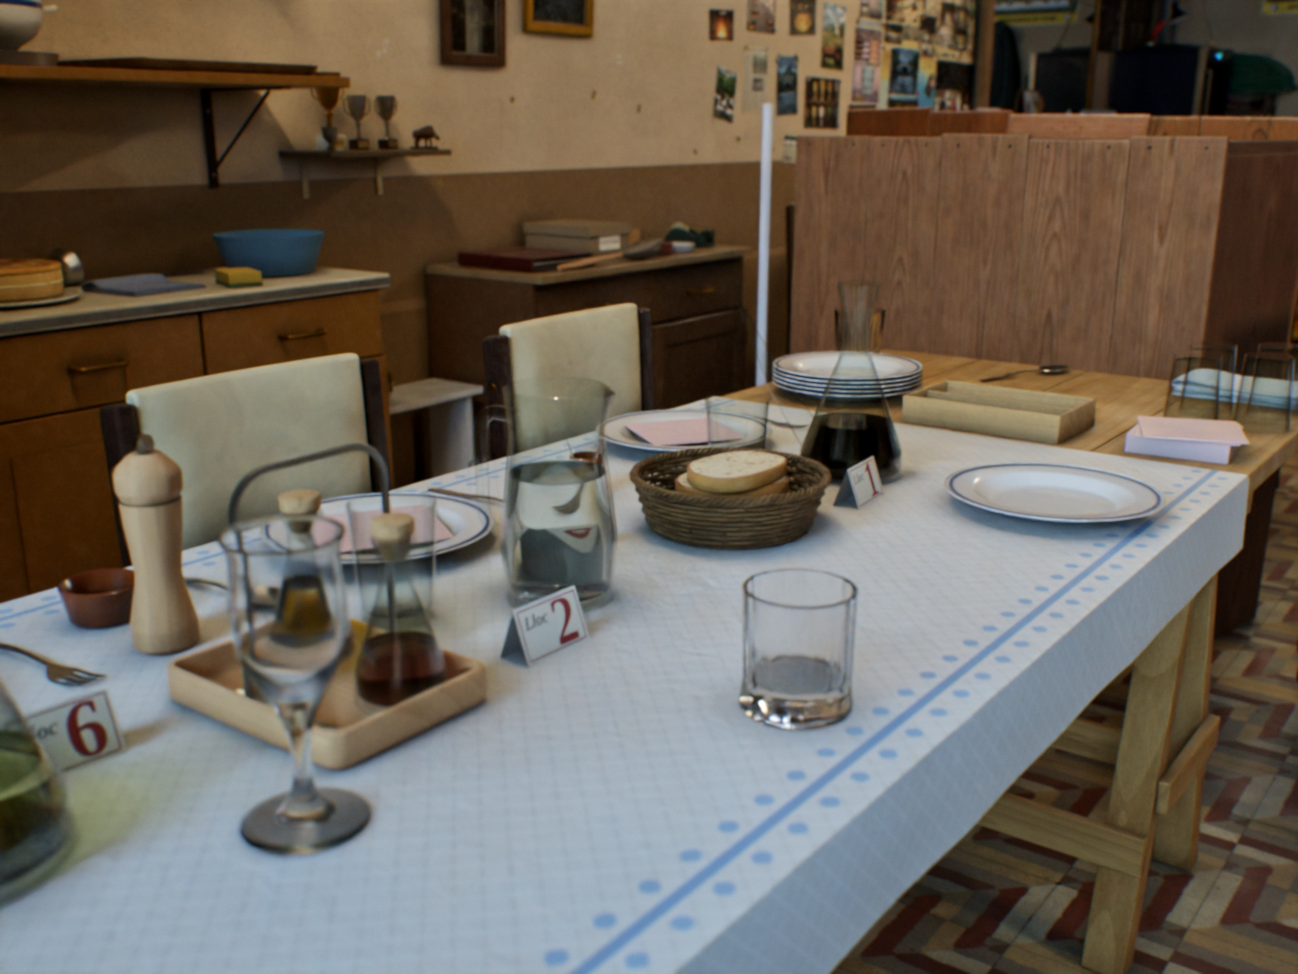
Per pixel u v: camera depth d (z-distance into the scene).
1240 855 2.144
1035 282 2.899
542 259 3.359
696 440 1.693
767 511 1.294
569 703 0.969
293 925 0.700
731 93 4.554
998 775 1.011
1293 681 2.813
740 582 1.224
